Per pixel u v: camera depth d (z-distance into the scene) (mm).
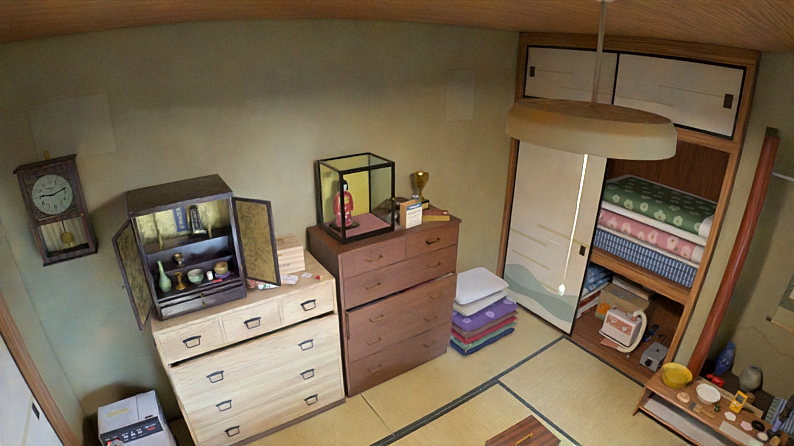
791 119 1735
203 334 2040
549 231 3422
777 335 2429
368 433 2573
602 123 820
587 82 2829
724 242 2294
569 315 3421
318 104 2454
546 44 2981
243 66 2127
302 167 2542
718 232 2271
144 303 1771
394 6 1700
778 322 2398
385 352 2870
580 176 3046
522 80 3295
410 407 2783
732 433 2021
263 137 2336
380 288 2631
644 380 2913
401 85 2731
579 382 2956
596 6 1296
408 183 3057
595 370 3065
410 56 2689
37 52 1525
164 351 1942
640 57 2412
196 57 1972
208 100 2088
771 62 1813
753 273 2536
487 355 3277
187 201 1825
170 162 2085
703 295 2476
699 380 2637
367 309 2575
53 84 1617
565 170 3149
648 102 2452
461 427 2616
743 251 2125
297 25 2207
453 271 2986
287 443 2474
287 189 2536
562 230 3305
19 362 1533
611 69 2642
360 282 2521
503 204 3765
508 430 1884
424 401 2834
